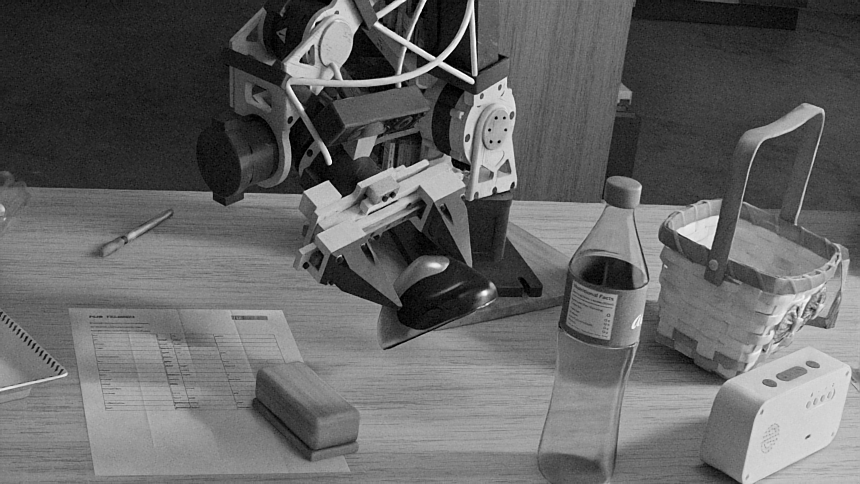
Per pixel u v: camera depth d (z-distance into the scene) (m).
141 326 1.503
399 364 1.502
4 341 1.400
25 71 5.366
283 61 1.391
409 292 1.397
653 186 5.122
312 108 1.427
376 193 1.417
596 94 4.396
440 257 1.414
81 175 4.566
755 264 1.670
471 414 1.430
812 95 6.410
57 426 1.316
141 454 1.293
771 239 1.659
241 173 1.402
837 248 1.608
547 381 1.509
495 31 1.592
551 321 1.634
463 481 1.322
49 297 1.534
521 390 1.485
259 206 1.816
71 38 5.779
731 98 6.196
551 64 4.329
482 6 1.564
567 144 4.431
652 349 1.604
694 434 1.449
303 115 1.395
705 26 7.238
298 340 1.520
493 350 1.555
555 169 4.450
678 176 5.247
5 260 1.597
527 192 4.454
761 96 6.285
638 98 6.016
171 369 1.433
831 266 1.555
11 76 5.299
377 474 1.314
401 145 4.395
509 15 4.245
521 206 1.925
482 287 1.402
